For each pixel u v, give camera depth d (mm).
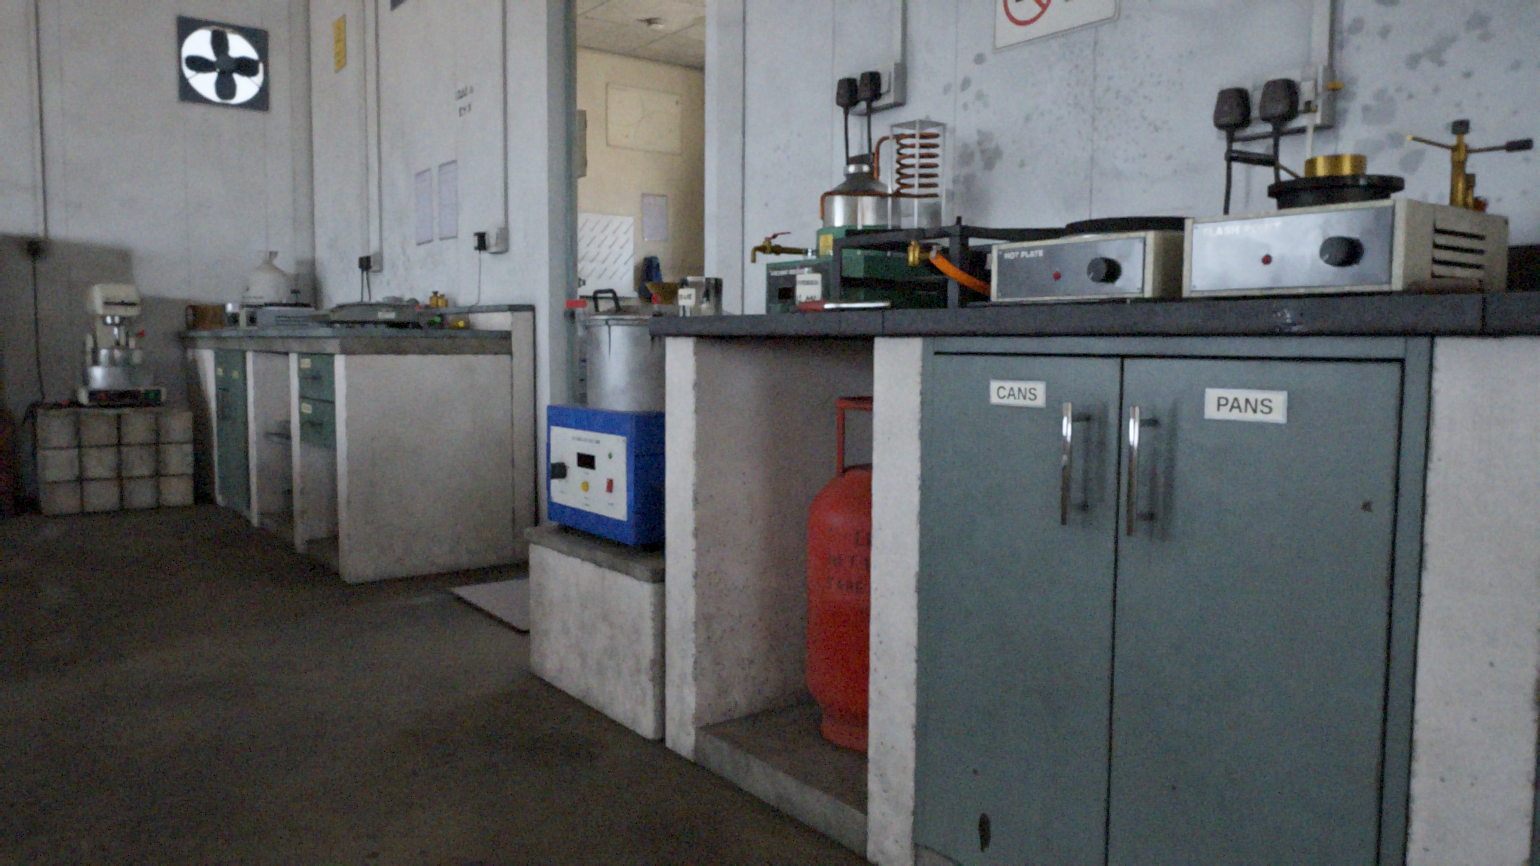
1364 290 1197
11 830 1804
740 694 2171
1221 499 1207
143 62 5723
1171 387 1251
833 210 2210
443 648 2889
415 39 4846
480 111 4302
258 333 4365
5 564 3918
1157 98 1923
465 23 4387
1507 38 1493
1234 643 1202
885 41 2464
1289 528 1147
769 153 2823
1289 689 1154
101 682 2583
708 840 1786
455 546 3846
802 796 1847
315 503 4130
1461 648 1024
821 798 1806
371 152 5396
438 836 1793
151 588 3558
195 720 2330
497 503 3929
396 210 5136
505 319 3959
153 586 3587
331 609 3298
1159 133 1922
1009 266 1583
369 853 1732
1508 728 996
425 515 3774
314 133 6191
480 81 4291
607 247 7406
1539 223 1471
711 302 2073
